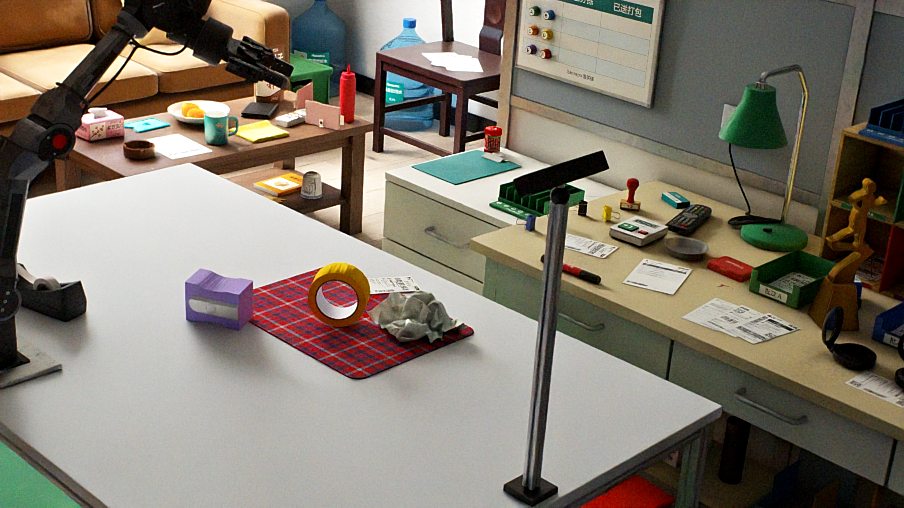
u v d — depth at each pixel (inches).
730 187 119.98
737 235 112.97
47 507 105.34
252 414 83.85
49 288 94.97
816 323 96.85
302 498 75.40
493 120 231.43
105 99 193.59
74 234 109.37
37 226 110.47
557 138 134.01
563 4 128.49
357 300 95.13
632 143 126.82
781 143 102.89
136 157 161.10
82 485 75.23
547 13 129.30
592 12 126.10
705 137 120.55
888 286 103.18
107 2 210.49
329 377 89.06
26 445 79.17
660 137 124.30
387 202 130.71
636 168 127.44
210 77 205.64
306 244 110.49
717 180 120.84
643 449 82.85
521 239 108.99
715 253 108.80
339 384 88.24
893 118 100.18
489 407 86.61
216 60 88.29
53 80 189.59
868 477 87.11
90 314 95.69
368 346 93.52
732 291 101.70
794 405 90.07
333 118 177.27
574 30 128.25
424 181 127.82
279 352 92.00
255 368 89.59
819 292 97.22
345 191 184.71
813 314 97.51
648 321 96.50
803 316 98.18
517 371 91.59
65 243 107.50
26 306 95.82
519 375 91.05
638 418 86.49
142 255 106.21
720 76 117.81
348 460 79.48
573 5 127.61
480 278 123.38
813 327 96.48
